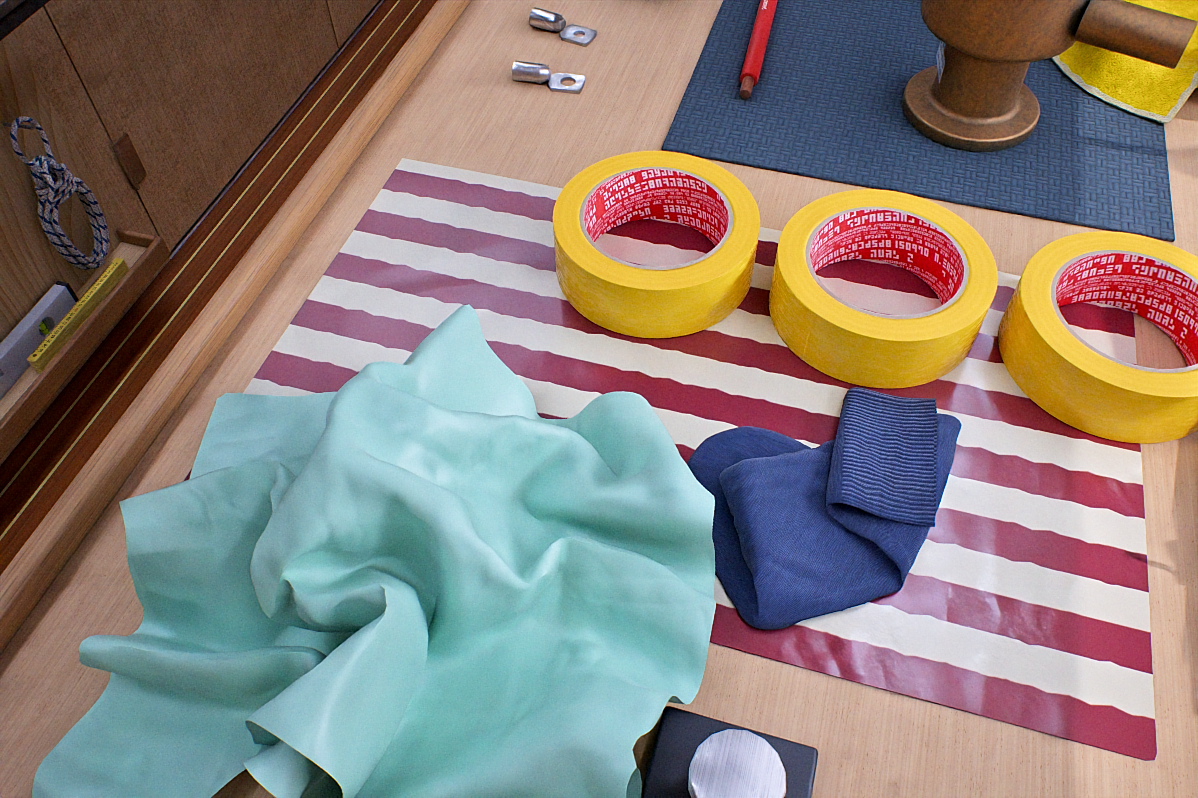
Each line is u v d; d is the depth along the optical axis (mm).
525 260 538
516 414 444
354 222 560
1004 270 532
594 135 609
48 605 411
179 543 372
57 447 1565
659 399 477
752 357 493
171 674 357
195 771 358
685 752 359
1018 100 606
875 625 402
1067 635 399
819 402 475
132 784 351
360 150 593
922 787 363
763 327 506
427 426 372
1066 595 410
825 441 460
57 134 1490
